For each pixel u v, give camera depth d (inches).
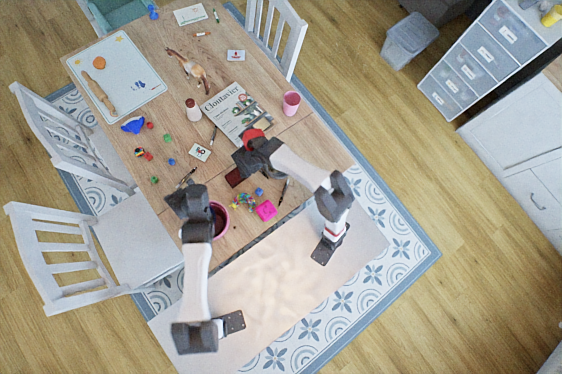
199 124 48.22
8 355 60.99
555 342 73.40
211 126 48.32
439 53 95.20
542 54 70.40
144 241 53.49
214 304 40.94
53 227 42.22
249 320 40.82
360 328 69.94
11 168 71.83
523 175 75.37
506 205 82.65
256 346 40.00
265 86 51.29
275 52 59.57
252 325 40.68
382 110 86.77
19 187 70.80
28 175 71.81
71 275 66.77
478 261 77.31
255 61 52.50
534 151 69.45
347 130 83.78
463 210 80.83
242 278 42.24
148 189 44.60
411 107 88.14
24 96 40.41
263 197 46.02
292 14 48.11
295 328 68.60
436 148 85.22
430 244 77.20
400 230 77.42
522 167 74.33
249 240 44.08
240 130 48.01
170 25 52.96
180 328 23.57
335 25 93.80
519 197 80.24
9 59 79.84
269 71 52.20
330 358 67.52
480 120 77.07
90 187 72.55
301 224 45.15
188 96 49.39
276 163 32.66
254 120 48.95
